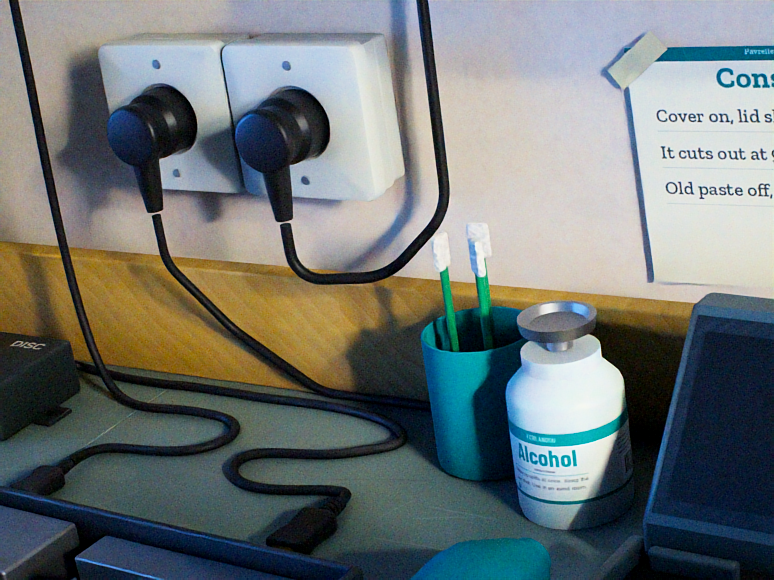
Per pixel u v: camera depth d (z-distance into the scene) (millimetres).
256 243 1012
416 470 887
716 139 833
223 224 1019
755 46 803
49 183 984
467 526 828
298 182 929
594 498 804
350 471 896
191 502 888
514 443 813
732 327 753
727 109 824
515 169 903
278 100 896
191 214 1029
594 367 796
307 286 961
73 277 1004
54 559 801
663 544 747
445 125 914
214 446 938
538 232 911
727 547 728
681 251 867
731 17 808
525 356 801
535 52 870
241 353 1006
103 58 965
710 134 833
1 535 808
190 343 1024
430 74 879
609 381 797
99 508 808
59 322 1076
